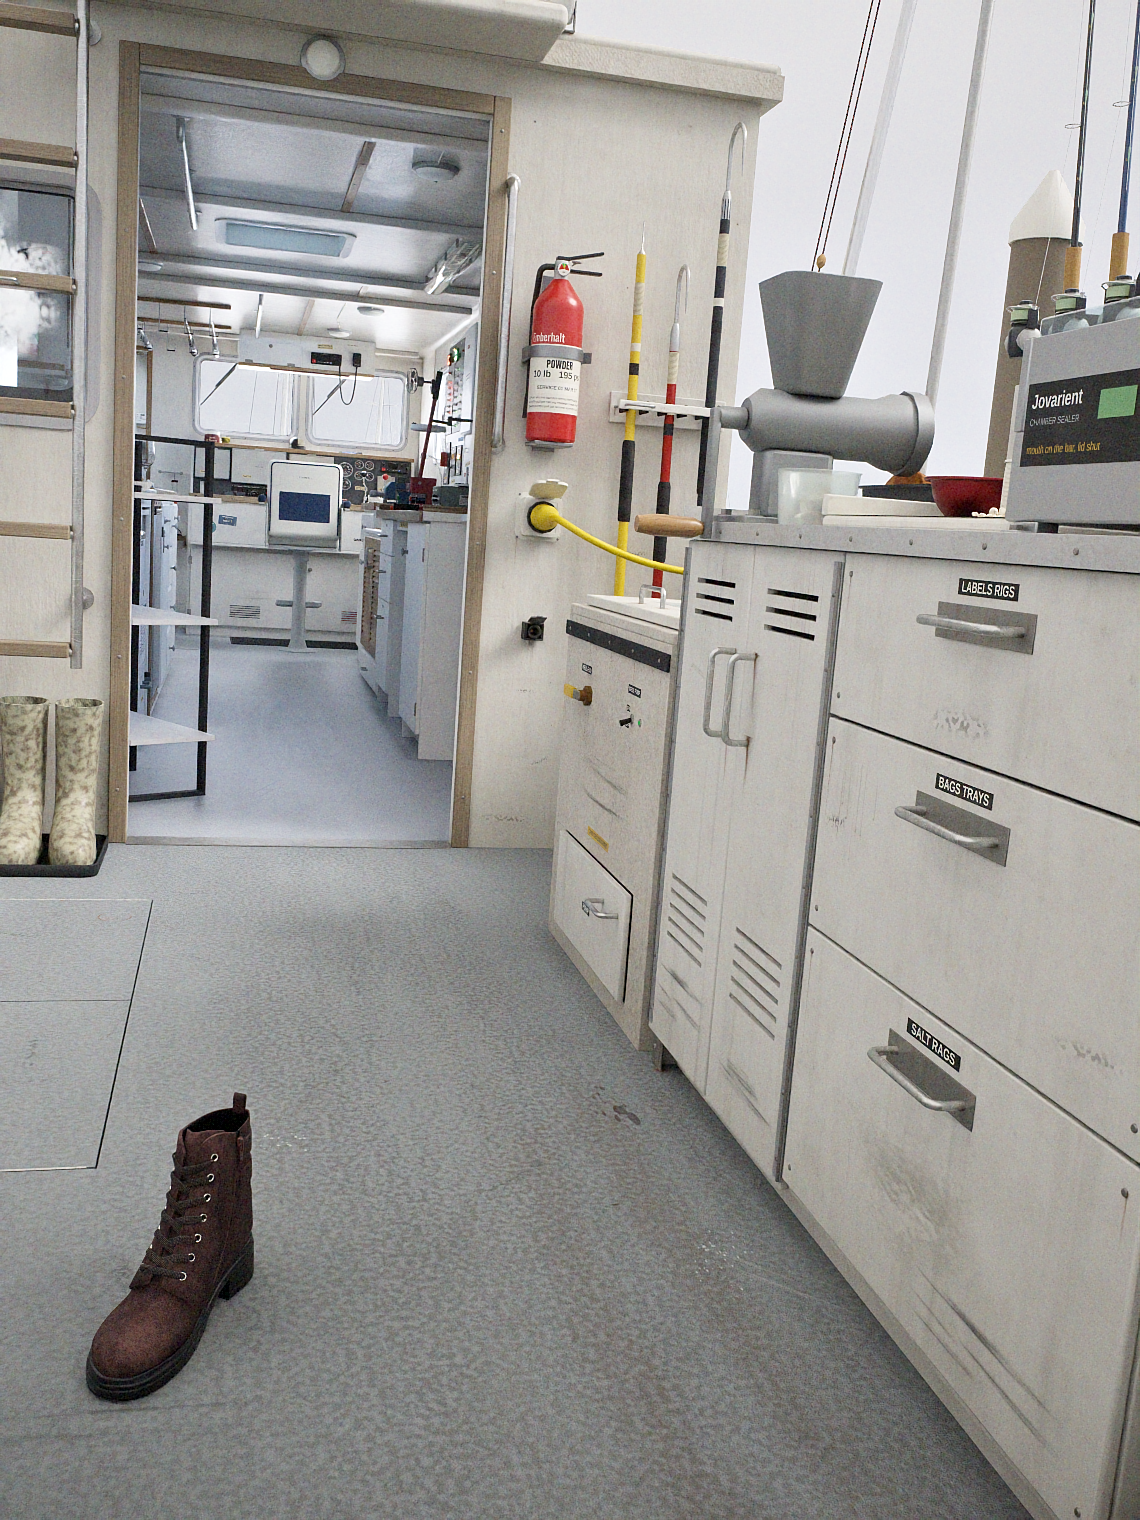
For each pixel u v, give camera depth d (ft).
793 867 5.732
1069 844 3.860
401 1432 4.406
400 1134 6.529
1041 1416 3.912
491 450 11.787
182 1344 4.659
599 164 11.588
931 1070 4.562
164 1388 4.539
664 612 8.004
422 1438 4.384
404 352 31.250
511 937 9.771
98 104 10.631
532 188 11.496
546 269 11.397
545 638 12.210
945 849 4.525
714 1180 6.292
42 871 10.416
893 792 4.890
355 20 10.515
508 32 10.536
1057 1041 3.889
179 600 31.578
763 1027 6.042
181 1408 4.445
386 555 20.301
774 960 5.963
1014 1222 4.072
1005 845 4.168
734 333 12.115
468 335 21.846
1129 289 6.304
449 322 26.229
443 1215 5.798
